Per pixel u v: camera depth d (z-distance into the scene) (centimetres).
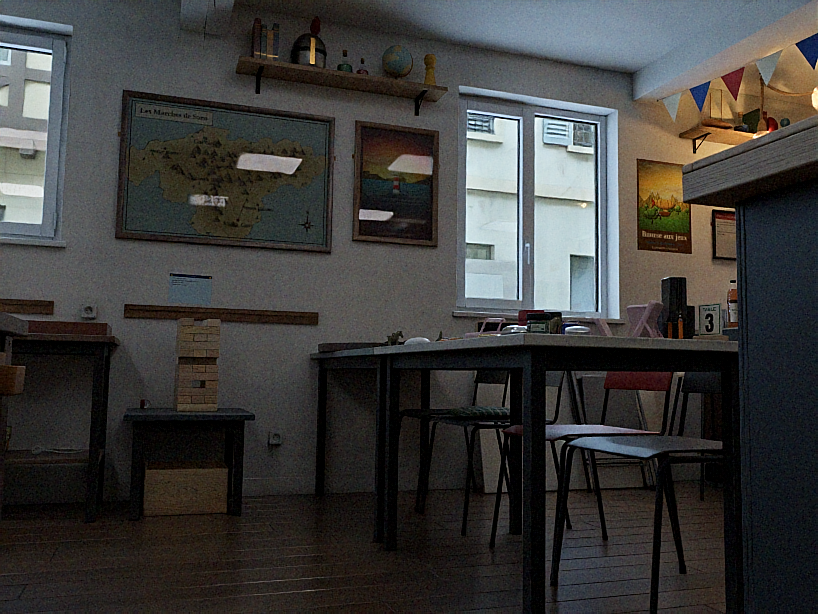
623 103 473.7
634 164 472.8
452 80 435.4
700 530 314.1
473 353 204.8
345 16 406.6
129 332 366.7
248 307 386.5
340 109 411.5
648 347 177.4
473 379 424.8
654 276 471.0
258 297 388.6
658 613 202.2
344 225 407.0
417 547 273.8
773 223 83.9
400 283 414.9
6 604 199.9
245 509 342.5
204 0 355.7
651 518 338.3
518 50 445.3
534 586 167.1
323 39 411.5
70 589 214.4
